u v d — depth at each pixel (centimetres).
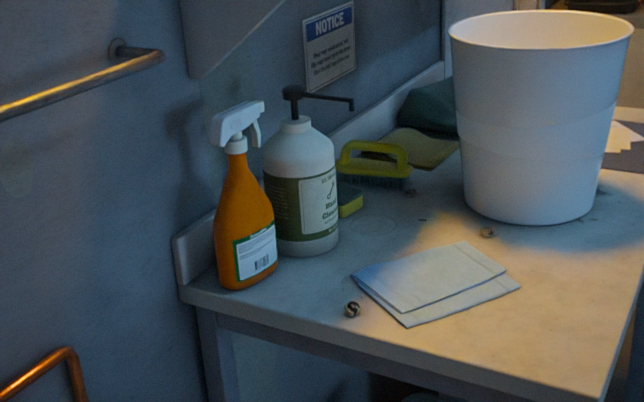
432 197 139.8
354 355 106.7
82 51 92.9
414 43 183.3
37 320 93.3
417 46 185.2
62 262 95.3
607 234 122.8
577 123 117.7
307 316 105.8
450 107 172.3
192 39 108.3
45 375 95.8
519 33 138.2
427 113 168.1
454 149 160.6
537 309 104.2
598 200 134.6
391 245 123.6
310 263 119.7
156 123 106.6
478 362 94.2
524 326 100.7
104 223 100.7
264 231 113.2
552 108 115.8
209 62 108.3
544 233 124.4
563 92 114.5
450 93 178.4
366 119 162.5
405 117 173.6
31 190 89.4
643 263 113.9
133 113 102.3
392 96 172.8
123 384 109.1
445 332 100.4
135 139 103.4
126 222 104.3
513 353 95.5
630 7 273.9
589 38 132.6
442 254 117.8
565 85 114.0
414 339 99.4
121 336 107.1
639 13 274.5
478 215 131.8
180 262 113.9
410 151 159.2
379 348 100.7
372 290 109.8
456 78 125.4
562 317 102.1
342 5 148.2
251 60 124.4
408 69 182.5
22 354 92.1
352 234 128.0
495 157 123.5
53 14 88.3
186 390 122.8
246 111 107.1
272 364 146.2
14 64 84.7
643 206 131.4
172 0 105.6
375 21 162.7
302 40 137.6
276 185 117.5
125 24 98.5
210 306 114.2
